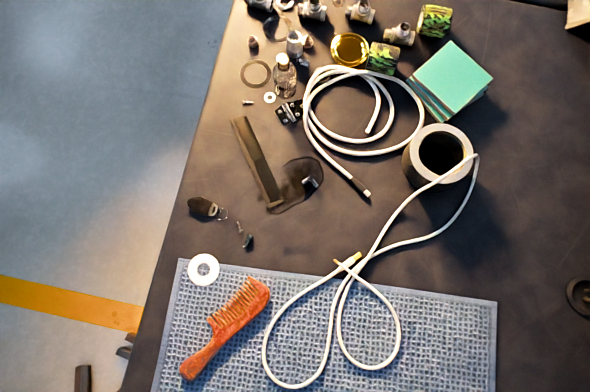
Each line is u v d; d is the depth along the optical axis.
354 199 0.707
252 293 0.657
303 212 0.702
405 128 0.738
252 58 0.771
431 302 0.664
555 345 0.651
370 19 0.768
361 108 0.747
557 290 0.671
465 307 0.662
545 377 0.640
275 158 0.725
